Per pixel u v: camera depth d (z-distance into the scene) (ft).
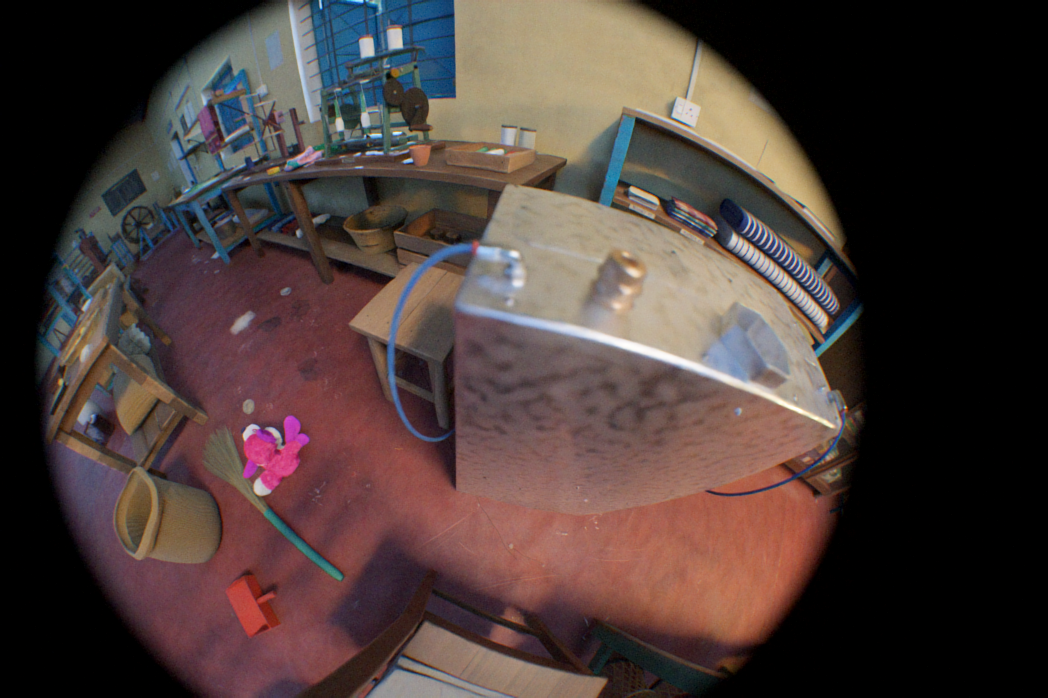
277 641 1.545
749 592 1.267
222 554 2.061
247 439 2.293
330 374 3.603
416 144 2.463
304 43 1.995
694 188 1.840
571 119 2.113
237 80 2.569
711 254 0.636
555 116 2.181
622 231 0.628
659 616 1.589
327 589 2.042
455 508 2.615
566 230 0.596
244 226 4.884
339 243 4.532
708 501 2.291
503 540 2.400
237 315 4.507
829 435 0.244
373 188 4.389
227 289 5.152
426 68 2.572
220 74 2.632
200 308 4.843
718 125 1.035
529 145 2.251
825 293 0.761
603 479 1.054
